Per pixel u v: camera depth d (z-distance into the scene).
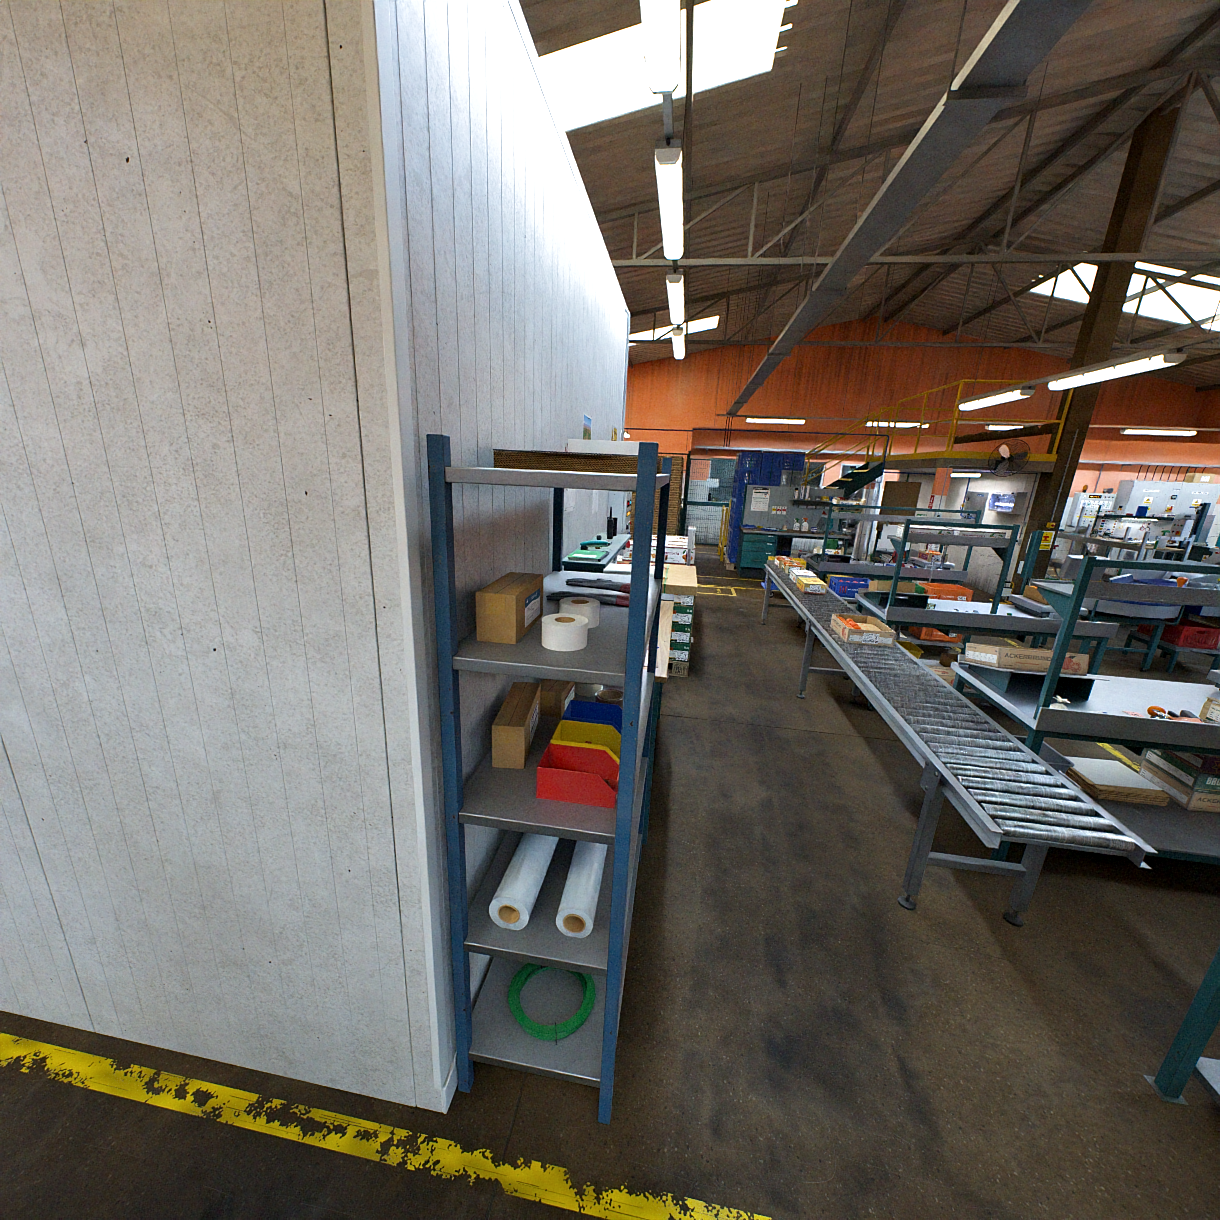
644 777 2.113
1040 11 1.496
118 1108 1.434
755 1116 1.480
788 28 4.485
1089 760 2.894
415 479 1.008
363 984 1.361
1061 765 2.625
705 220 7.692
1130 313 11.324
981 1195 1.336
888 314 14.737
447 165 1.032
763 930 2.086
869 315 14.513
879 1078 1.588
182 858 1.339
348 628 1.074
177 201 0.896
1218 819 2.519
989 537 3.654
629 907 1.972
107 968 1.517
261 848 1.285
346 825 1.221
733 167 6.443
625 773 1.131
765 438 12.441
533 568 1.896
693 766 3.230
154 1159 1.334
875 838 2.653
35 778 1.346
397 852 1.220
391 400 0.928
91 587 1.149
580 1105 1.487
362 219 0.858
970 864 2.131
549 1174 1.339
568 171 1.909
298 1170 1.326
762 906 2.203
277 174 0.859
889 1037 1.706
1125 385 14.524
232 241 0.900
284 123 0.836
